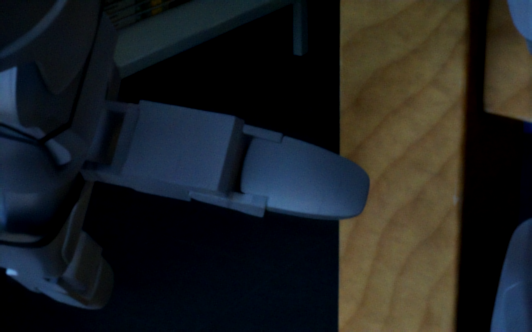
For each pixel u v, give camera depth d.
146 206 2.175
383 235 0.572
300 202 0.437
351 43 0.548
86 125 0.385
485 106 0.533
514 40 0.515
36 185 0.414
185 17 2.510
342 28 0.548
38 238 0.456
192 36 2.417
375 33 0.539
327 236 2.063
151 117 0.442
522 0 0.255
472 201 0.551
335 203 0.439
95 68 0.385
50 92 0.349
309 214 0.438
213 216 2.136
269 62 2.717
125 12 2.444
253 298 1.890
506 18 0.513
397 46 0.535
